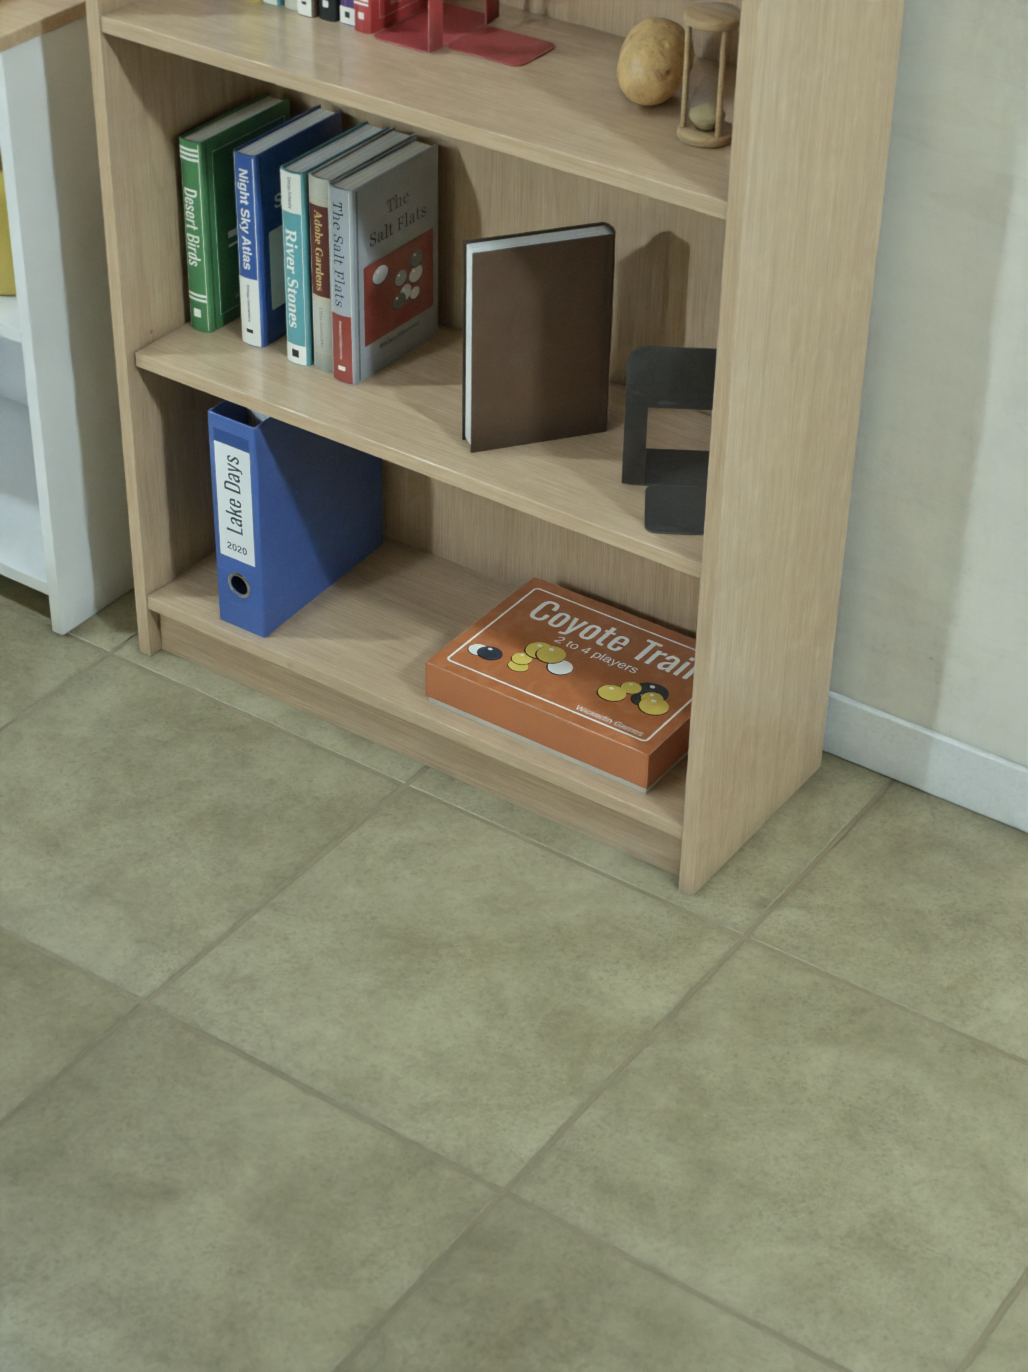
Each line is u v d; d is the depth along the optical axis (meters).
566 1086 2.555
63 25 2.804
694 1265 2.367
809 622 2.803
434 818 2.900
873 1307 2.330
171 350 2.918
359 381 2.862
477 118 2.473
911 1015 2.648
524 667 2.895
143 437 2.985
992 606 2.782
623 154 2.410
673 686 2.870
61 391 3.017
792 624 2.764
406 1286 2.341
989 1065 2.590
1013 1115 2.533
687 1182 2.452
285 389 2.849
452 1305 2.324
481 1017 2.634
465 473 2.707
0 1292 2.327
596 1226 2.404
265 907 2.769
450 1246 2.384
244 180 2.810
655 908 2.779
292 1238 2.386
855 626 2.907
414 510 3.171
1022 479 2.681
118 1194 2.427
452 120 2.469
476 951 2.717
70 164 2.892
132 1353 2.273
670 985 2.679
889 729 2.939
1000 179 2.526
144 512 3.037
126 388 2.933
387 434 2.771
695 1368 2.270
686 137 2.425
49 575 3.138
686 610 2.988
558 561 3.070
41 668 3.125
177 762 2.976
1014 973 2.703
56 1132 2.491
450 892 2.795
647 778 2.784
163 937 2.726
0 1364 2.261
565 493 2.678
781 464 2.590
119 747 2.998
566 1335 2.298
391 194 2.785
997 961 2.718
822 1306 2.330
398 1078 2.560
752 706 2.750
